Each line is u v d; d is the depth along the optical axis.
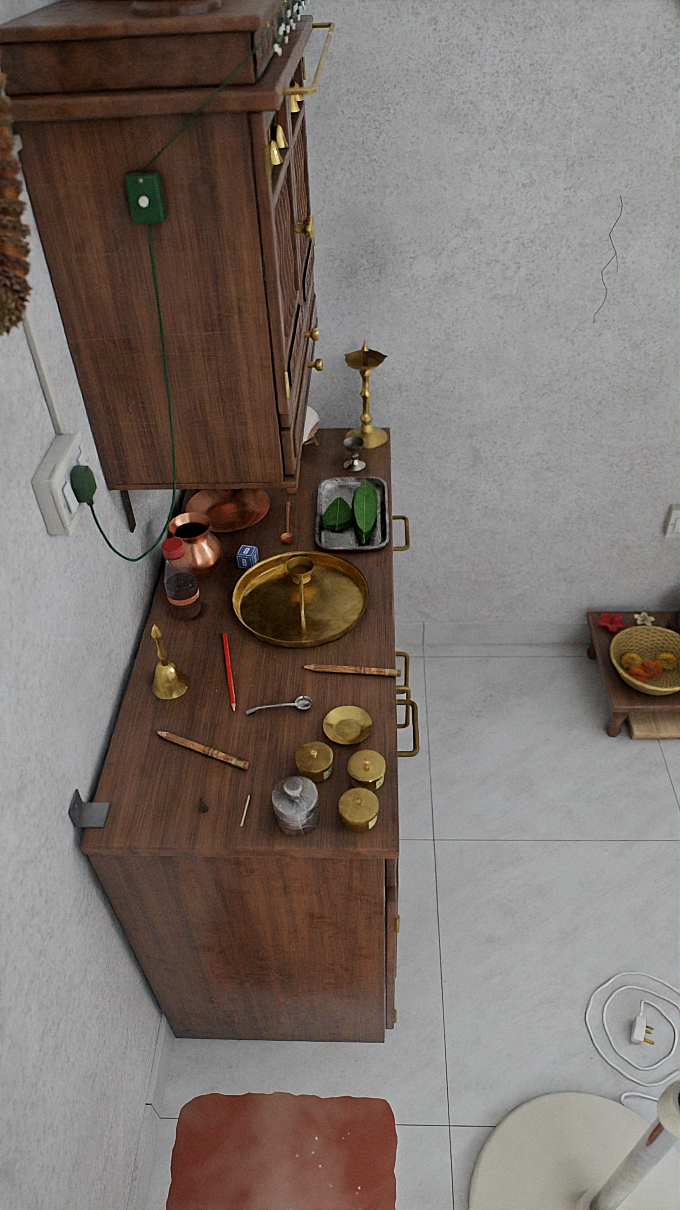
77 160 0.953
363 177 1.559
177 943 1.317
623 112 1.469
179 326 1.089
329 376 1.846
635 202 1.573
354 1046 1.588
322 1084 1.539
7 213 0.812
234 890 1.191
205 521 1.474
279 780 1.173
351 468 1.759
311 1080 1.545
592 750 2.097
